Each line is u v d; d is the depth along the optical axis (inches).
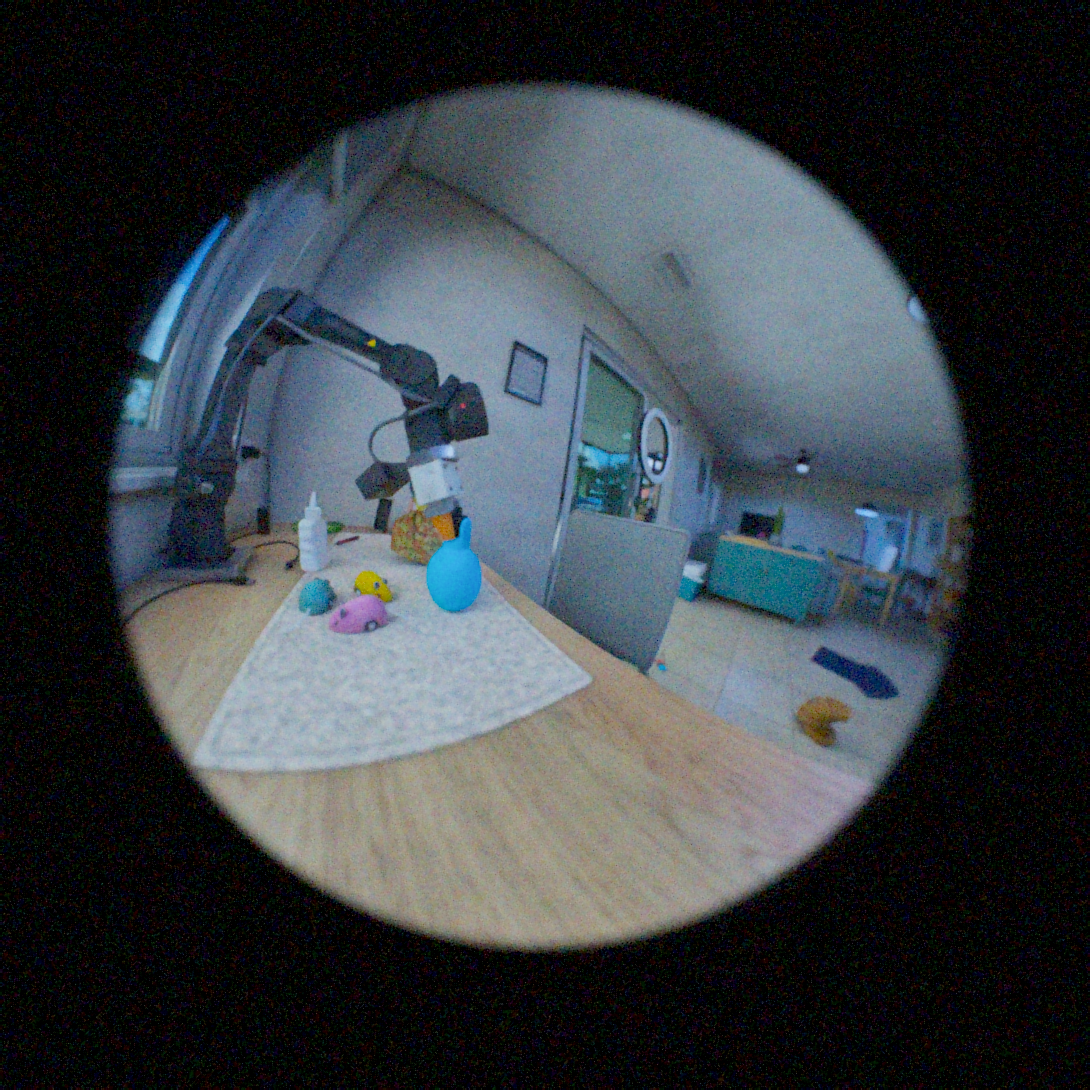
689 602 87.39
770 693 31.05
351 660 6.02
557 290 38.60
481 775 3.69
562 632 11.35
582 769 4.14
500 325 33.28
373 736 3.75
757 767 3.10
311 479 21.47
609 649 25.49
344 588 10.46
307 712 3.44
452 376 9.95
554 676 7.79
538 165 15.14
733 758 3.69
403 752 3.64
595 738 5.18
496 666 7.90
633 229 25.81
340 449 23.28
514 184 19.01
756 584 73.51
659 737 5.05
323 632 6.71
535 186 19.40
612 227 26.50
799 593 58.78
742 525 180.86
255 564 9.05
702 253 25.88
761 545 73.21
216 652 3.09
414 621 9.61
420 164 12.48
